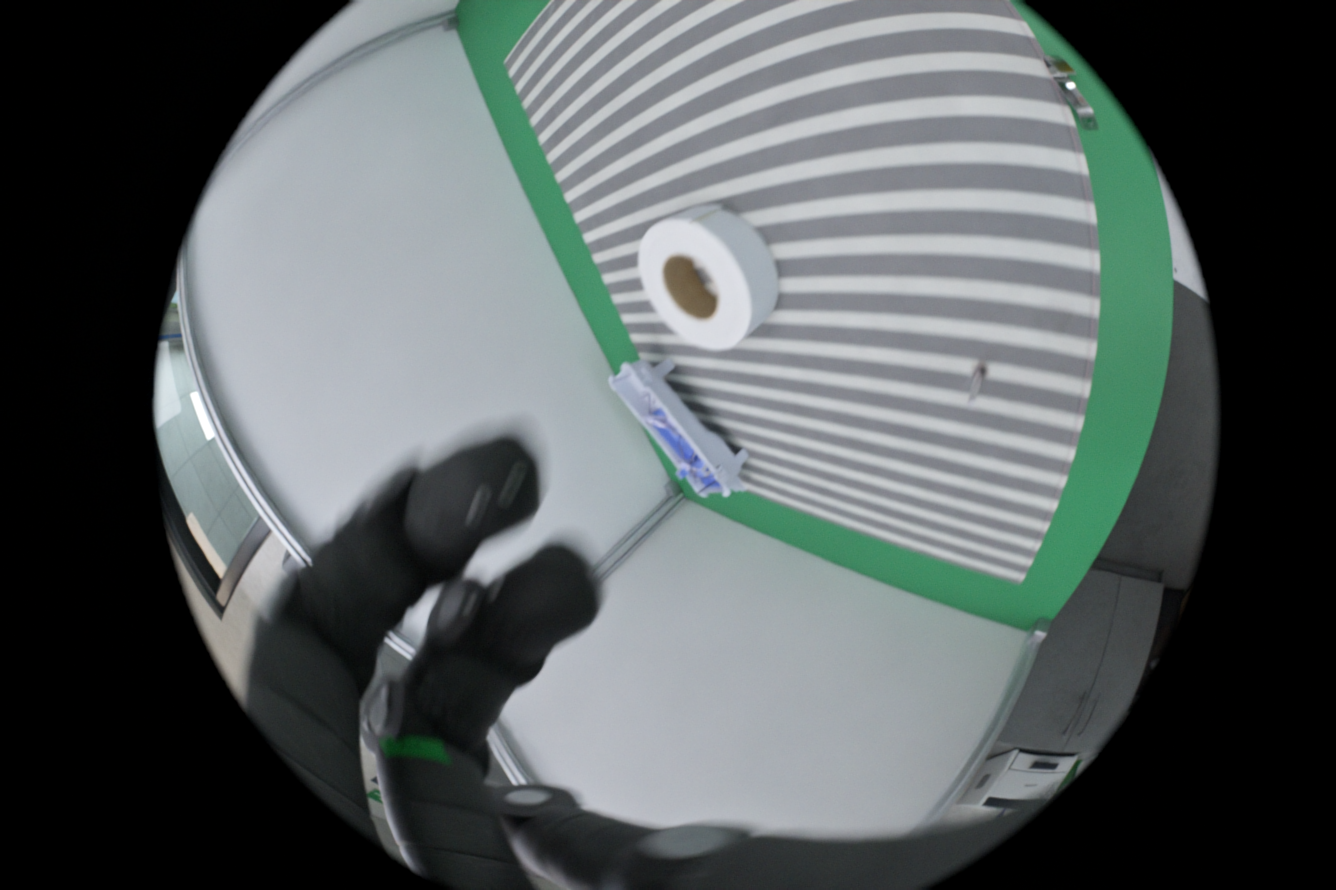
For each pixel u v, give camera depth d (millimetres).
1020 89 110
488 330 629
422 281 531
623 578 837
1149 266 97
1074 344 198
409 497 54
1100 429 204
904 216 258
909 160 222
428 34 340
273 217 288
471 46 400
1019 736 506
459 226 550
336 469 470
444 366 587
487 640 58
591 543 848
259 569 411
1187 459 323
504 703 57
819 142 263
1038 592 339
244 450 324
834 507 572
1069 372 213
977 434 323
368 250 450
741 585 721
